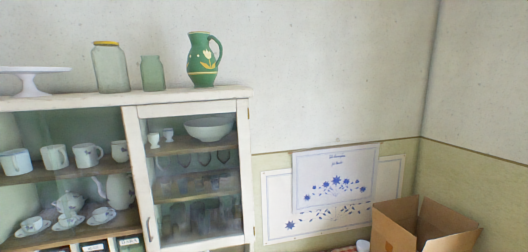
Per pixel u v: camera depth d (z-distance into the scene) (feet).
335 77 4.473
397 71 4.715
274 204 4.829
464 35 4.191
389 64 4.642
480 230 3.938
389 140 5.058
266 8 3.936
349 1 4.193
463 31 4.201
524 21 3.450
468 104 4.216
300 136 4.608
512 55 3.600
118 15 3.535
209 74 3.294
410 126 5.089
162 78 3.859
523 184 3.612
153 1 3.584
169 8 3.648
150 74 3.808
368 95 4.706
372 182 5.193
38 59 3.466
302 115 4.515
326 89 4.492
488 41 3.866
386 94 4.785
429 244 3.722
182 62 3.865
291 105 4.423
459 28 4.259
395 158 5.190
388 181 5.299
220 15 3.818
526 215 3.619
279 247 5.122
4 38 3.338
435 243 3.754
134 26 3.609
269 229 4.946
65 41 3.479
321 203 5.034
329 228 5.265
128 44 3.648
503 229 3.910
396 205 4.874
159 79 3.853
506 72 3.680
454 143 4.508
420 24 4.579
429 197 5.127
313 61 4.313
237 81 4.117
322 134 4.697
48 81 3.551
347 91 4.592
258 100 4.272
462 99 4.303
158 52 3.758
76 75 3.604
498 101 3.803
